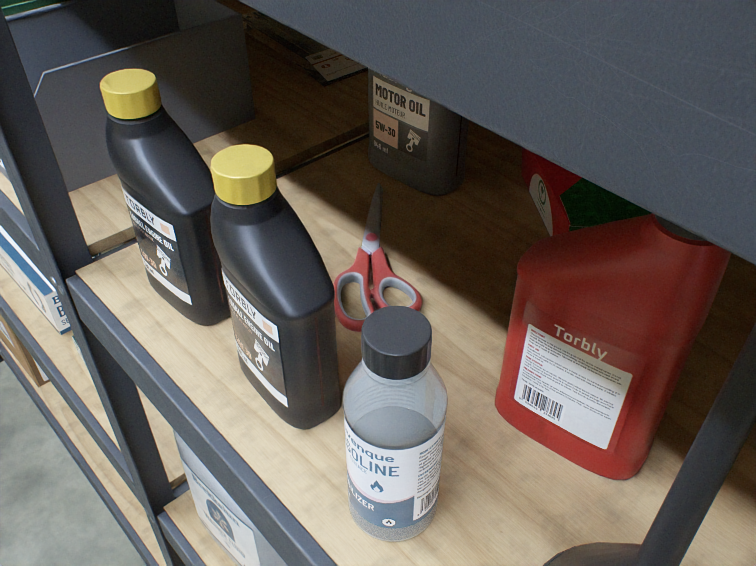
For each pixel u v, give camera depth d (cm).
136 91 51.3
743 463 51.2
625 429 46.3
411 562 45.7
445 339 59.9
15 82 55.6
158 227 55.4
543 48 14.3
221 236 46.1
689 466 30.8
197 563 87.4
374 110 74.0
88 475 142.7
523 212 73.0
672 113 12.8
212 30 76.8
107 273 65.8
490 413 54.3
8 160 57.7
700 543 46.8
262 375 52.4
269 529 49.8
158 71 75.0
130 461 85.1
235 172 44.0
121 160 53.6
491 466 50.9
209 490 78.1
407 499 43.2
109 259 67.3
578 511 48.4
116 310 62.3
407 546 46.4
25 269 114.1
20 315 118.6
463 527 47.4
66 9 80.3
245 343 52.5
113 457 98.6
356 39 18.5
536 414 50.5
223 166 44.5
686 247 37.2
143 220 57.0
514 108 15.5
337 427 53.3
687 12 11.8
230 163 44.7
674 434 53.0
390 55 17.8
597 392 45.5
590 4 13.1
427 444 40.4
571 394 47.1
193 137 82.0
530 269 44.3
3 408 169.9
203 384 56.3
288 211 47.0
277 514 48.0
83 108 71.6
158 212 54.1
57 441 163.1
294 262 45.9
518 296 46.2
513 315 47.6
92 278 65.3
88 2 81.5
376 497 43.2
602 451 48.5
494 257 67.7
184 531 90.6
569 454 50.5
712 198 13.0
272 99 90.1
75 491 153.7
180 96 78.2
